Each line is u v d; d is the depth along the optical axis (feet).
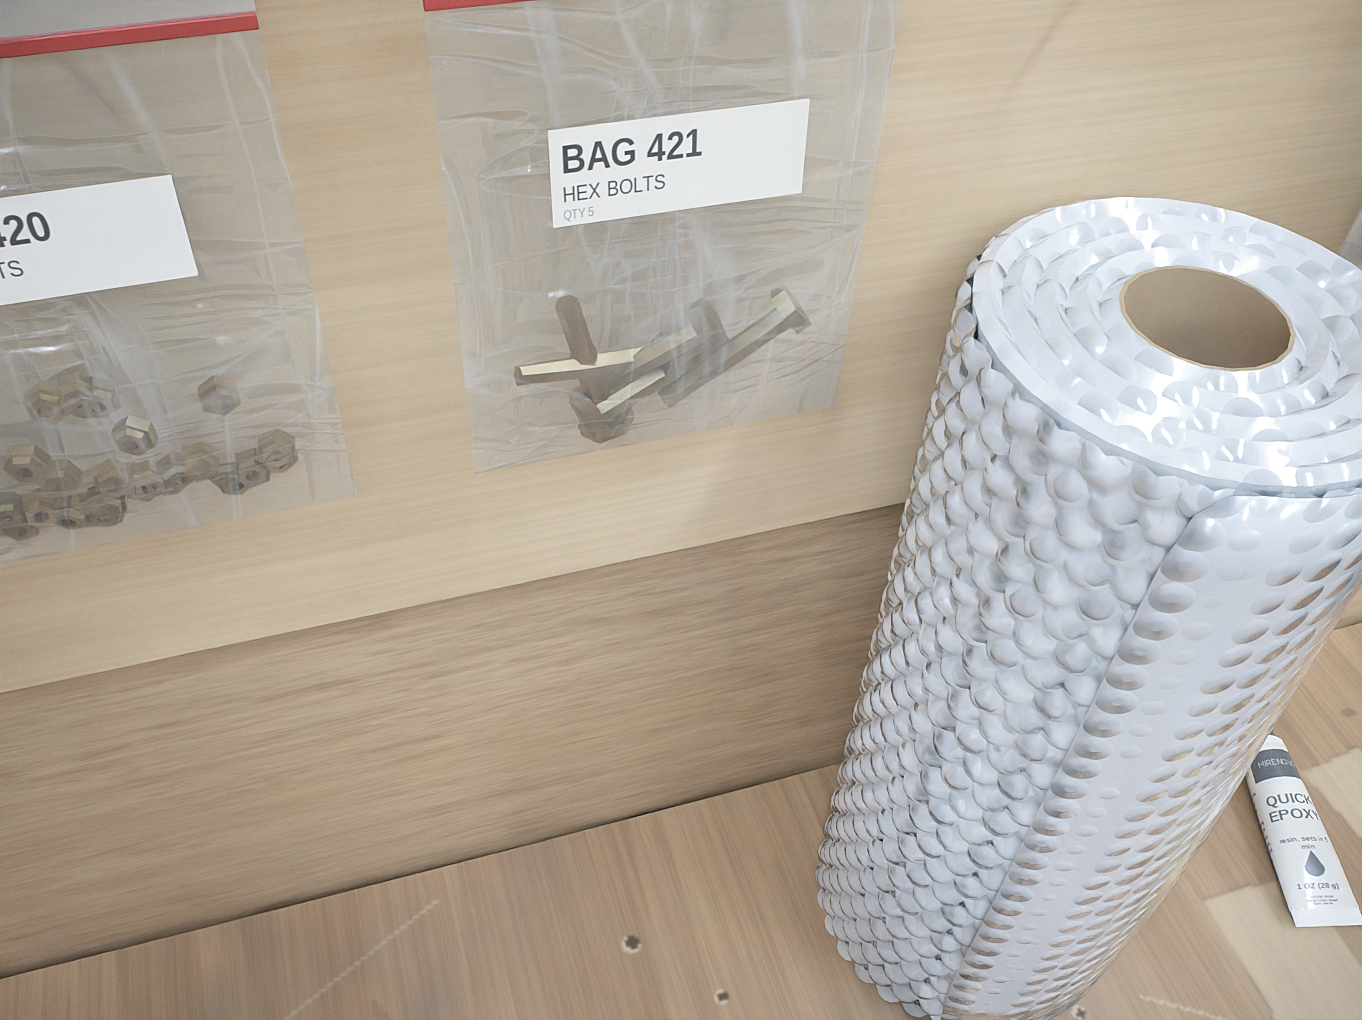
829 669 1.645
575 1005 1.545
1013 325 0.961
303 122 0.841
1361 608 2.027
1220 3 1.006
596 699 1.527
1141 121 1.071
